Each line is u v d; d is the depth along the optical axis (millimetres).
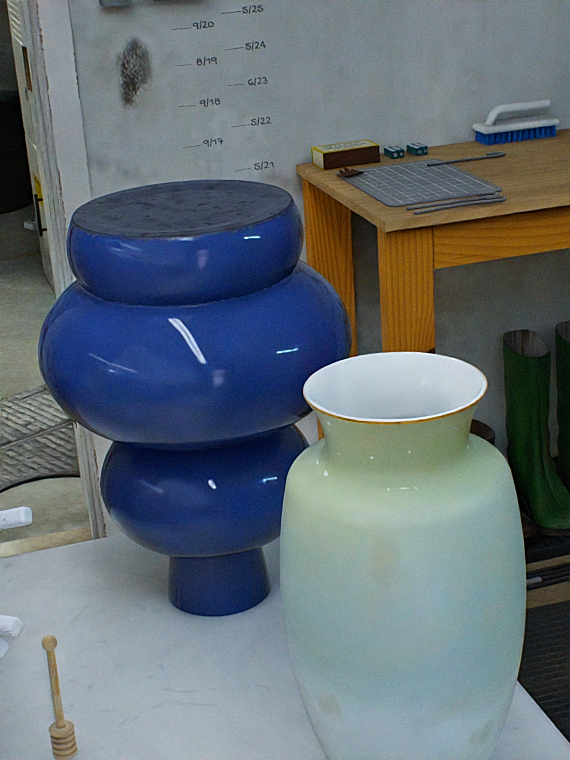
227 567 1247
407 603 856
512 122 2783
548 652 2448
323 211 2733
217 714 1114
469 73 2788
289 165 2742
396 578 852
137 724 1109
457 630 868
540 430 2901
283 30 2645
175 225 1116
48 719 1123
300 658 921
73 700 1146
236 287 1098
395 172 2591
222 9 2597
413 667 872
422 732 897
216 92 2648
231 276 1089
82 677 1178
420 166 2623
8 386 3885
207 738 1085
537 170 2541
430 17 2723
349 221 2757
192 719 1110
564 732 2227
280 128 2710
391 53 2725
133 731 1100
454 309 2964
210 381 1076
